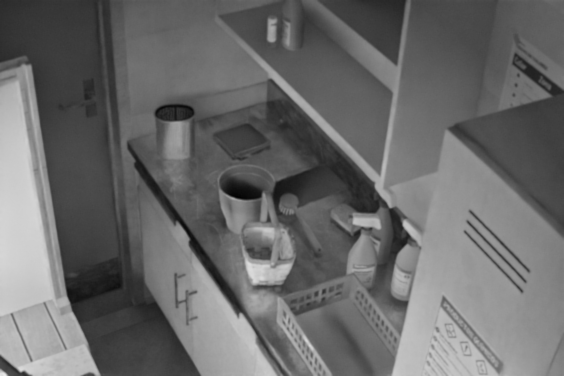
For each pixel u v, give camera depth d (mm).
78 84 3108
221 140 3160
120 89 3063
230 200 2716
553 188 1464
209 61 3154
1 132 2305
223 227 2866
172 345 3712
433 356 1898
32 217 2548
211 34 3075
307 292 2542
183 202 2951
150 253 3507
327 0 2282
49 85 3057
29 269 2680
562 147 1545
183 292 3262
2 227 2525
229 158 3109
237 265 2748
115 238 3703
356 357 2485
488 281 1621
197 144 3167
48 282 2751
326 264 2747
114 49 2938
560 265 1412
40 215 2506
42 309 2778
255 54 2709
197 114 3300
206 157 3114
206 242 2819
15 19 2820
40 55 2958
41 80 3029
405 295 2618
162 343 3720
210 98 3274
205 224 2876
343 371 2453
